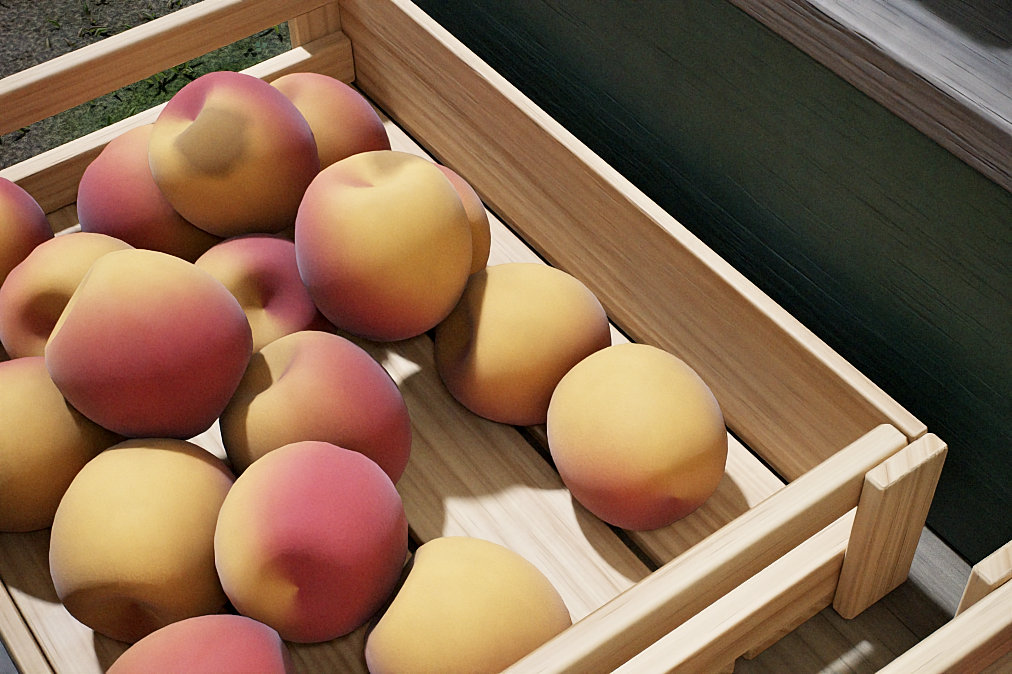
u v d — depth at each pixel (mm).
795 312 595
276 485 490
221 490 529
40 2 1916
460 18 729
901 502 511
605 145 664
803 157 545
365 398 545
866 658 546
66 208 717
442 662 474
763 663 545
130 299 518
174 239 635
